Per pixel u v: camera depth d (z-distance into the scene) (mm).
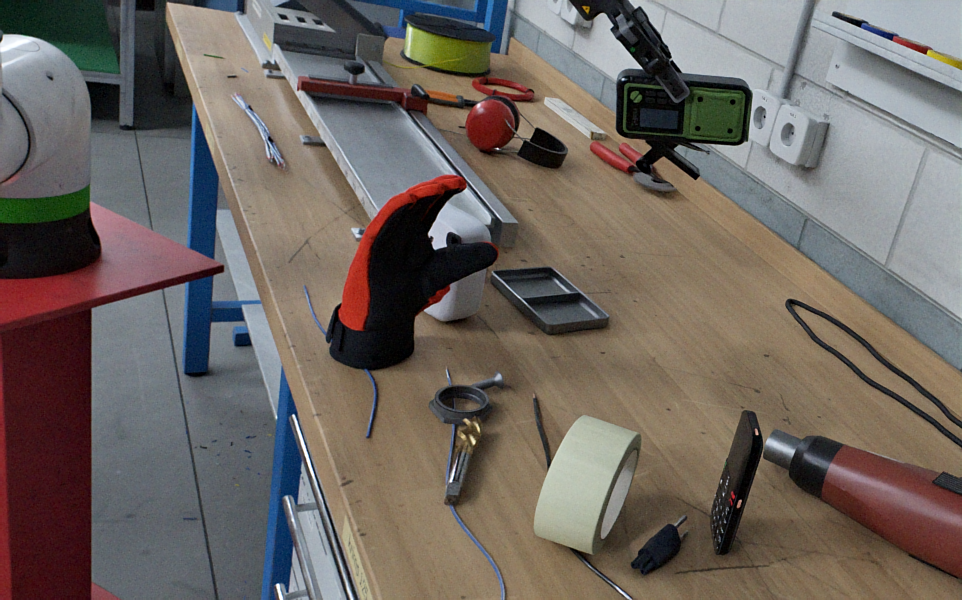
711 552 786
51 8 3696
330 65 1661
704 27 1690
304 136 1387
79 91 996
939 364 1201
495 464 810
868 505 854
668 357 1091
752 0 1571
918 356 1231
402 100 1540
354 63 1479
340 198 1234
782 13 1506
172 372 2173
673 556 764
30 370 1068
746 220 1538
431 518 725
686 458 906
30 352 1059
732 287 1352
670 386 1028
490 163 1543
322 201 1209
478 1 2432
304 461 938
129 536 1702
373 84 1516
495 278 1122
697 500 848
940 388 1200
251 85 1552
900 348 1257
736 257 1474
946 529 821
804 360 1194
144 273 1081
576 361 1018
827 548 839
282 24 1670
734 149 1618
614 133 1903
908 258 1287
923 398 1194
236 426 2064
